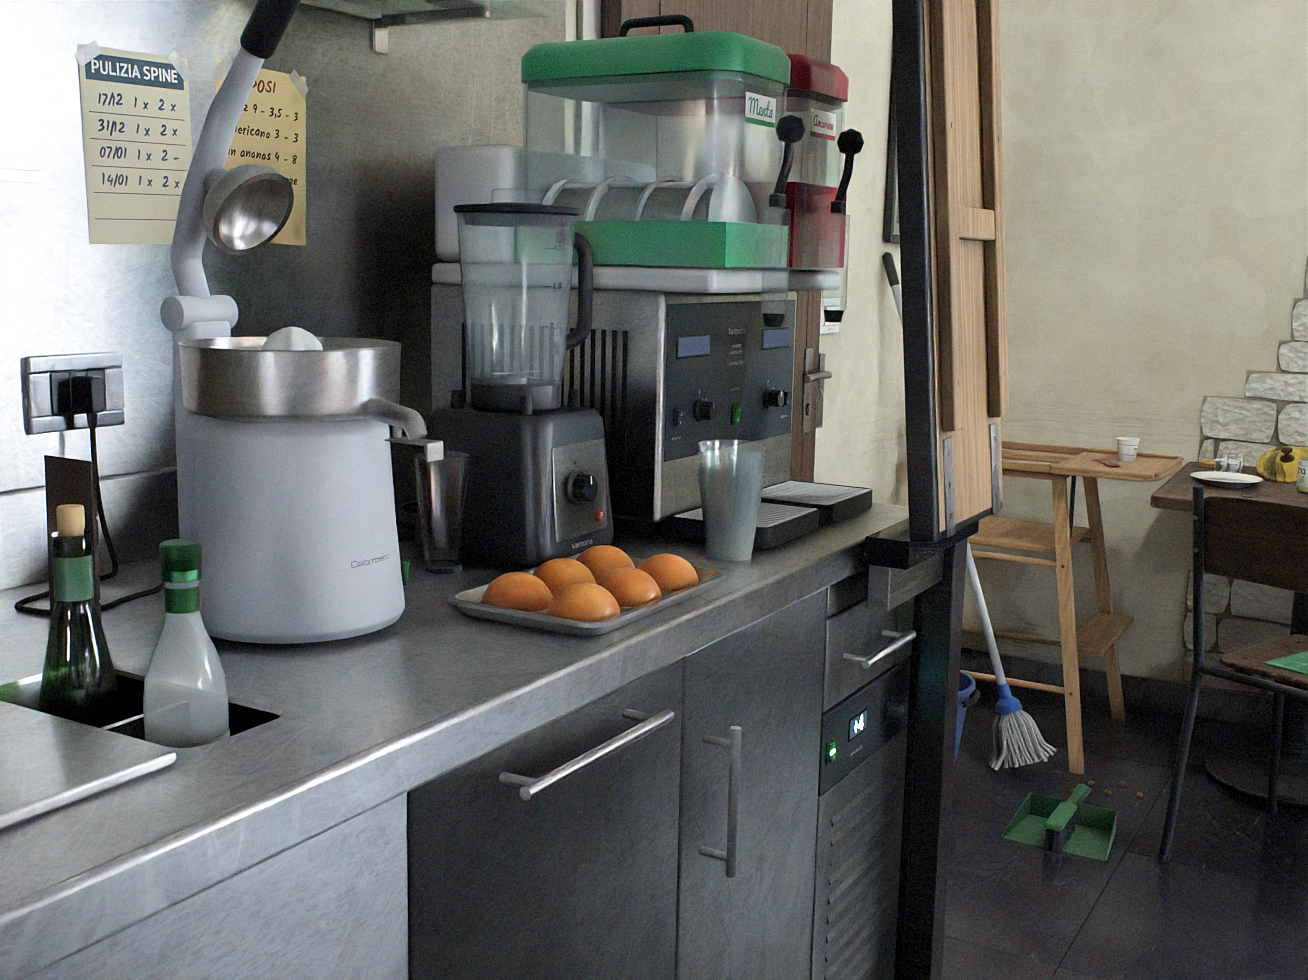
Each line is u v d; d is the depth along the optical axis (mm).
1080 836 3138
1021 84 4031
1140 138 3887
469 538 1618
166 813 883
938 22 1669
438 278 1889
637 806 1383
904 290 1704
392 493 1321
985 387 1892
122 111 1523
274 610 1235
